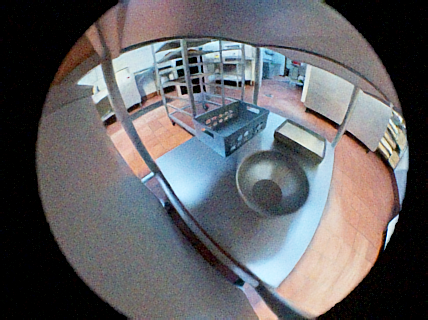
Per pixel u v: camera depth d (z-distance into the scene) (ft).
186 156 1.864
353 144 3.003
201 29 0.386
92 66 0.344
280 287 0.794
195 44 2.420
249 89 7.680
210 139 1.815
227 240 0.984
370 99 1.242
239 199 1.312
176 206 1.451
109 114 5.508
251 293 0.818
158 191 2.232
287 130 2.074
